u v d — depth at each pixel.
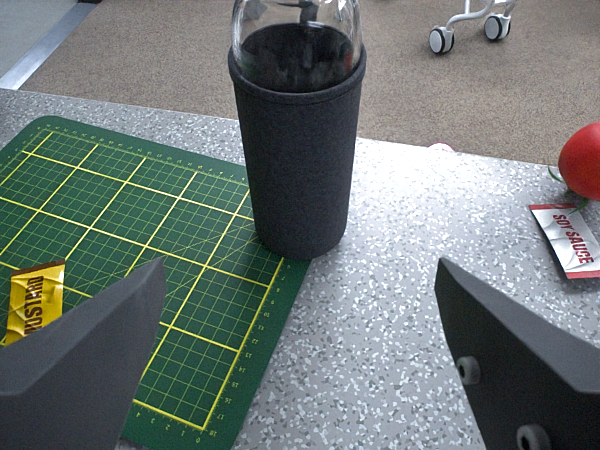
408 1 2.321
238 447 0.265
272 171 0.262
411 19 2.218
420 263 0.339
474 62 2.004
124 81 1.942
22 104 0.453
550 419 0.078
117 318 0.098
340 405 0.279
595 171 0.326
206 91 1.895
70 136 0.419
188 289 0.324
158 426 0.269
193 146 0.414
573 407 0.072
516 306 0.098
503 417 0.093
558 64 1.996
